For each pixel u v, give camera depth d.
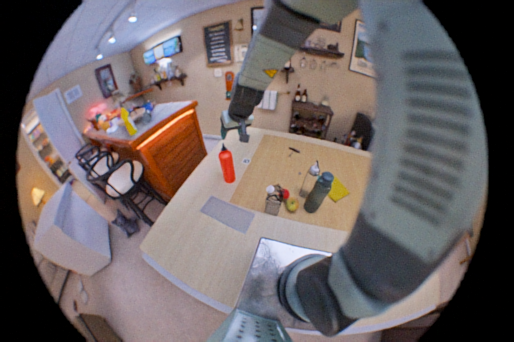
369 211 0.062
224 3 0.879
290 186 0.762
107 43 0.719
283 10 0.077
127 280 0.750
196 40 1.306
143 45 1.386
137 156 1.117
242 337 0.089
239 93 0.262
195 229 0.584
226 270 0.454
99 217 0.995
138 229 1.173
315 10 0.064
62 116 0.672
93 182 0.468
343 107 1.420
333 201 0.669
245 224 0.607
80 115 1.038
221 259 0.488
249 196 0.722
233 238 0.558
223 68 1.554
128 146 0.607
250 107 0.321
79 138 1.116
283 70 1.267
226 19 1.050
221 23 1.092
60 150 0.624
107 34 0.535
